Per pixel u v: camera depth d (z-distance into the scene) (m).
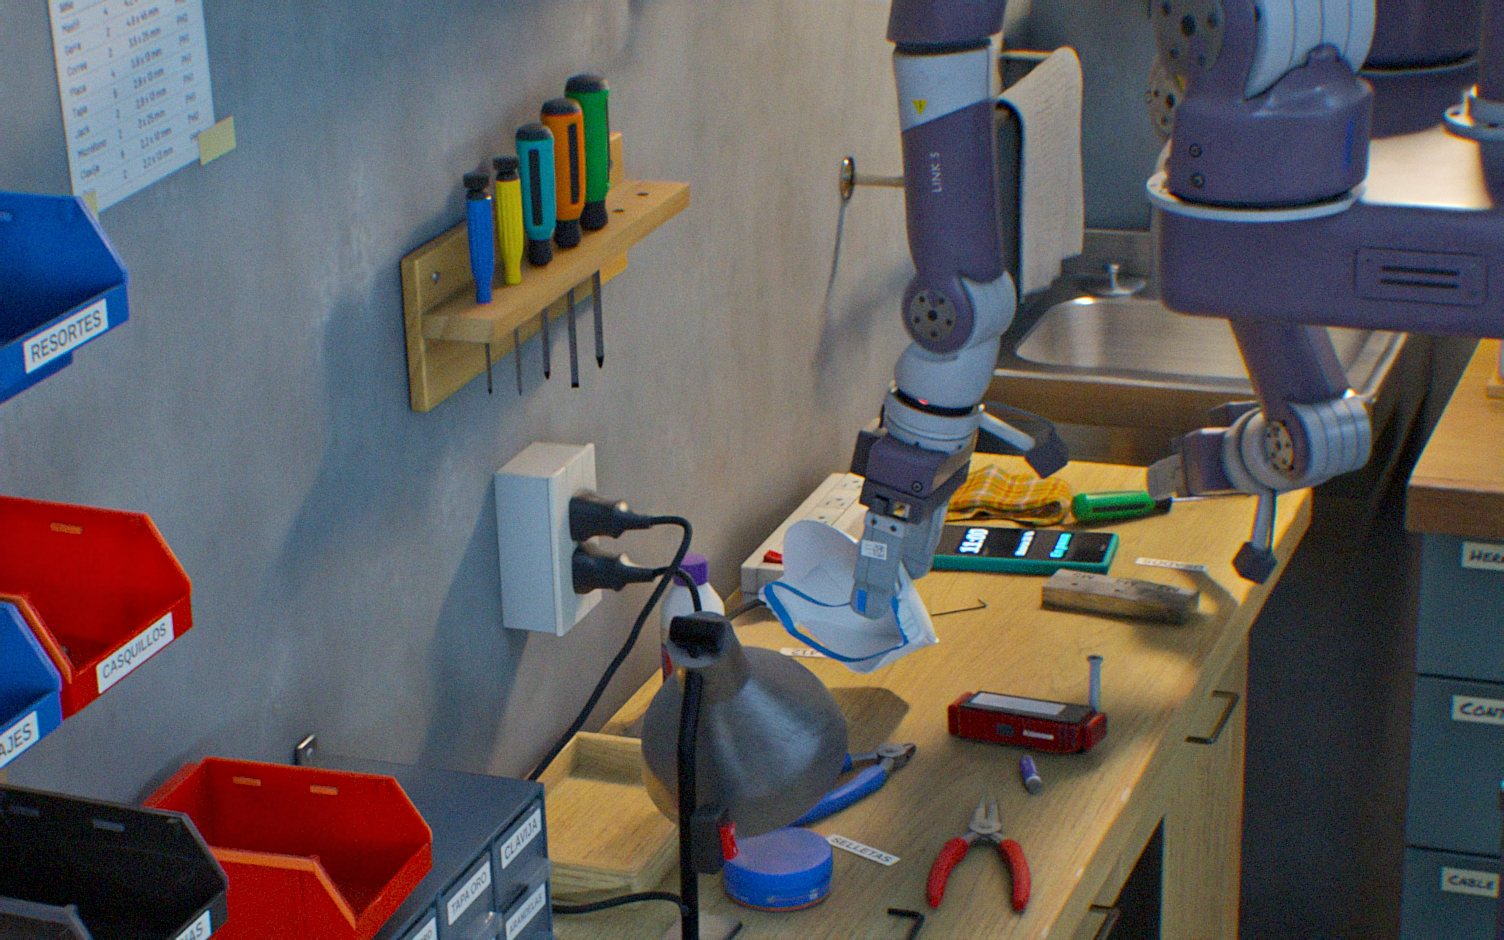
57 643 1.368
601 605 2.360
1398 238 1.862
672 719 2.044
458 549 2.113
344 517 1.952
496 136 2.096
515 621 2.190
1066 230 3.175
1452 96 2.102
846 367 2.841
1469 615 2.689
